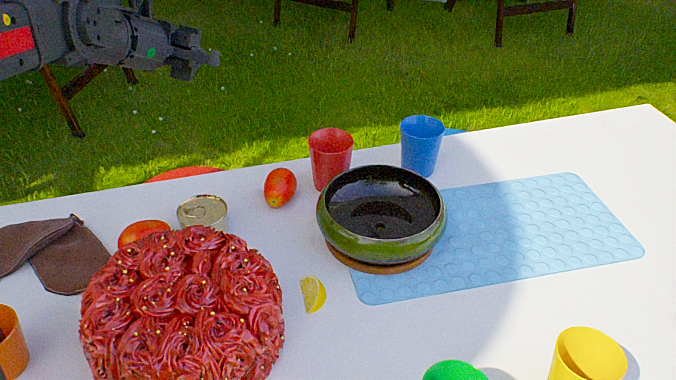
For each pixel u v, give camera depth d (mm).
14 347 637
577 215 890
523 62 2459
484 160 1002
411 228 835
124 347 587
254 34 2636
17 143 1946
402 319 734
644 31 2730
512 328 727
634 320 741
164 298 638
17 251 794
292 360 685
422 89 2279
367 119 2105
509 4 2980
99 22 526
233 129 2037
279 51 2513
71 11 491
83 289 754
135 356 584
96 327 613
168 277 662
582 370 655
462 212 890
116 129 2022
